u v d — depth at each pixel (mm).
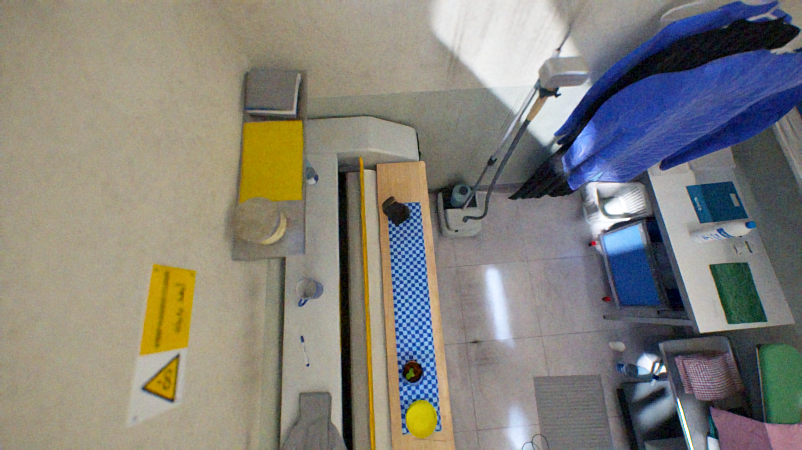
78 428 417
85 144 456
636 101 973
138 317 525
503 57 1099
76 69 450
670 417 1921
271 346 1026
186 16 712
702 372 1492
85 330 436
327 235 1173
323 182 1235
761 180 1550
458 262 2259
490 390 2023
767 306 1458
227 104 864
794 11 1000
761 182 1551
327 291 1115
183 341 621
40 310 384
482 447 1931
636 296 1892
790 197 1439
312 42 973
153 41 605
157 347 555
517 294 2198
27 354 367
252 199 788
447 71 1144
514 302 2182
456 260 2263
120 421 478
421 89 1229
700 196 1610
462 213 2080
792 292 1458
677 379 1589
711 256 1523
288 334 1072
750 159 1592
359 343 1181
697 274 1497
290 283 1121
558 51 779
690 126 1046
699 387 1493
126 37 542
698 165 1613
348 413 1093
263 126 928
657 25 1014
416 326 1185
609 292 2209
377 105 1305
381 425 1103
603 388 2032
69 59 441
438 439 1081
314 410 989
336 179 1241
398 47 1019
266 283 1025
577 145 1283
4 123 361
